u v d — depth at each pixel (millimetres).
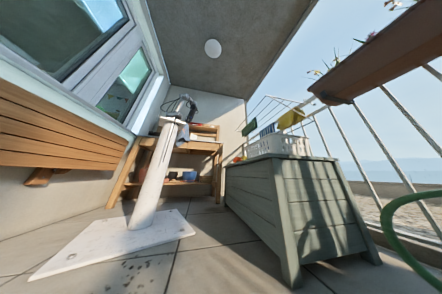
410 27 308
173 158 1505
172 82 1997
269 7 1087
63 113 508
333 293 262
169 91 1974
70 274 300
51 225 573
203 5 1081
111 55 873
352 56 423
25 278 287
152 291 260
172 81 1975
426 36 287
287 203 356
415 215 815
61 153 522
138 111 1323
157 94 1586
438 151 333
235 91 2188
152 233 494
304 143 556
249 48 1441
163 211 784
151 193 598
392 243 270
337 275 310
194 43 1396
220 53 1400
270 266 337
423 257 359
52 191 576
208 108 2035
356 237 373
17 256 361
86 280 284
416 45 300
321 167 468
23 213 488
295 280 276
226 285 277
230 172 934
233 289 268
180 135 1163
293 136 550
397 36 328
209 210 854
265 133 1145
